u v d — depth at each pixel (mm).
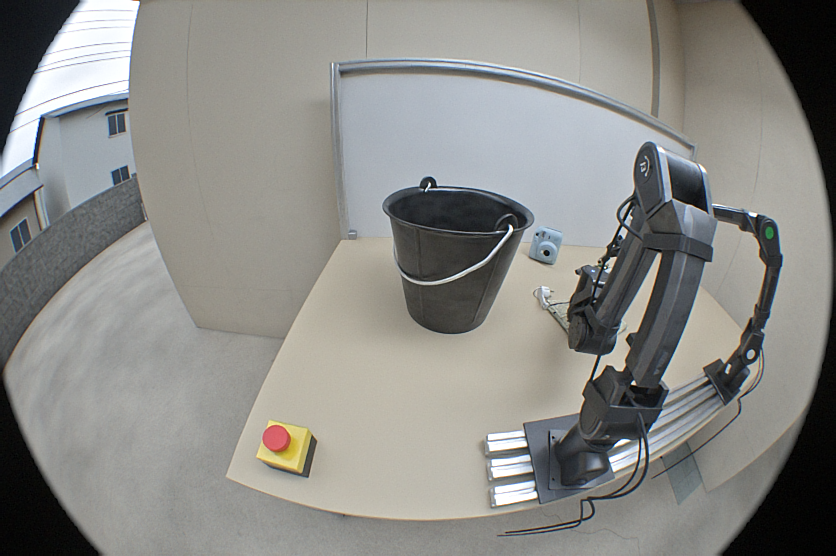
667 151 152
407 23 663
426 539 587
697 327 471
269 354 1374
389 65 628
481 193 600
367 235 978
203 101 741
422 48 723
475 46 711
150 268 2183
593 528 474
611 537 392
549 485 226
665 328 153
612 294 274
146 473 485
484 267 426
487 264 423
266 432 263
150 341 1258
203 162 897
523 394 406
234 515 536
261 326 1454
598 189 824
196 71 649
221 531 440
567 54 684
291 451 265
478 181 851
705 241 123
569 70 724
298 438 284
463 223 647
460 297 469
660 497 434
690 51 419
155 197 950
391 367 469
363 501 251
